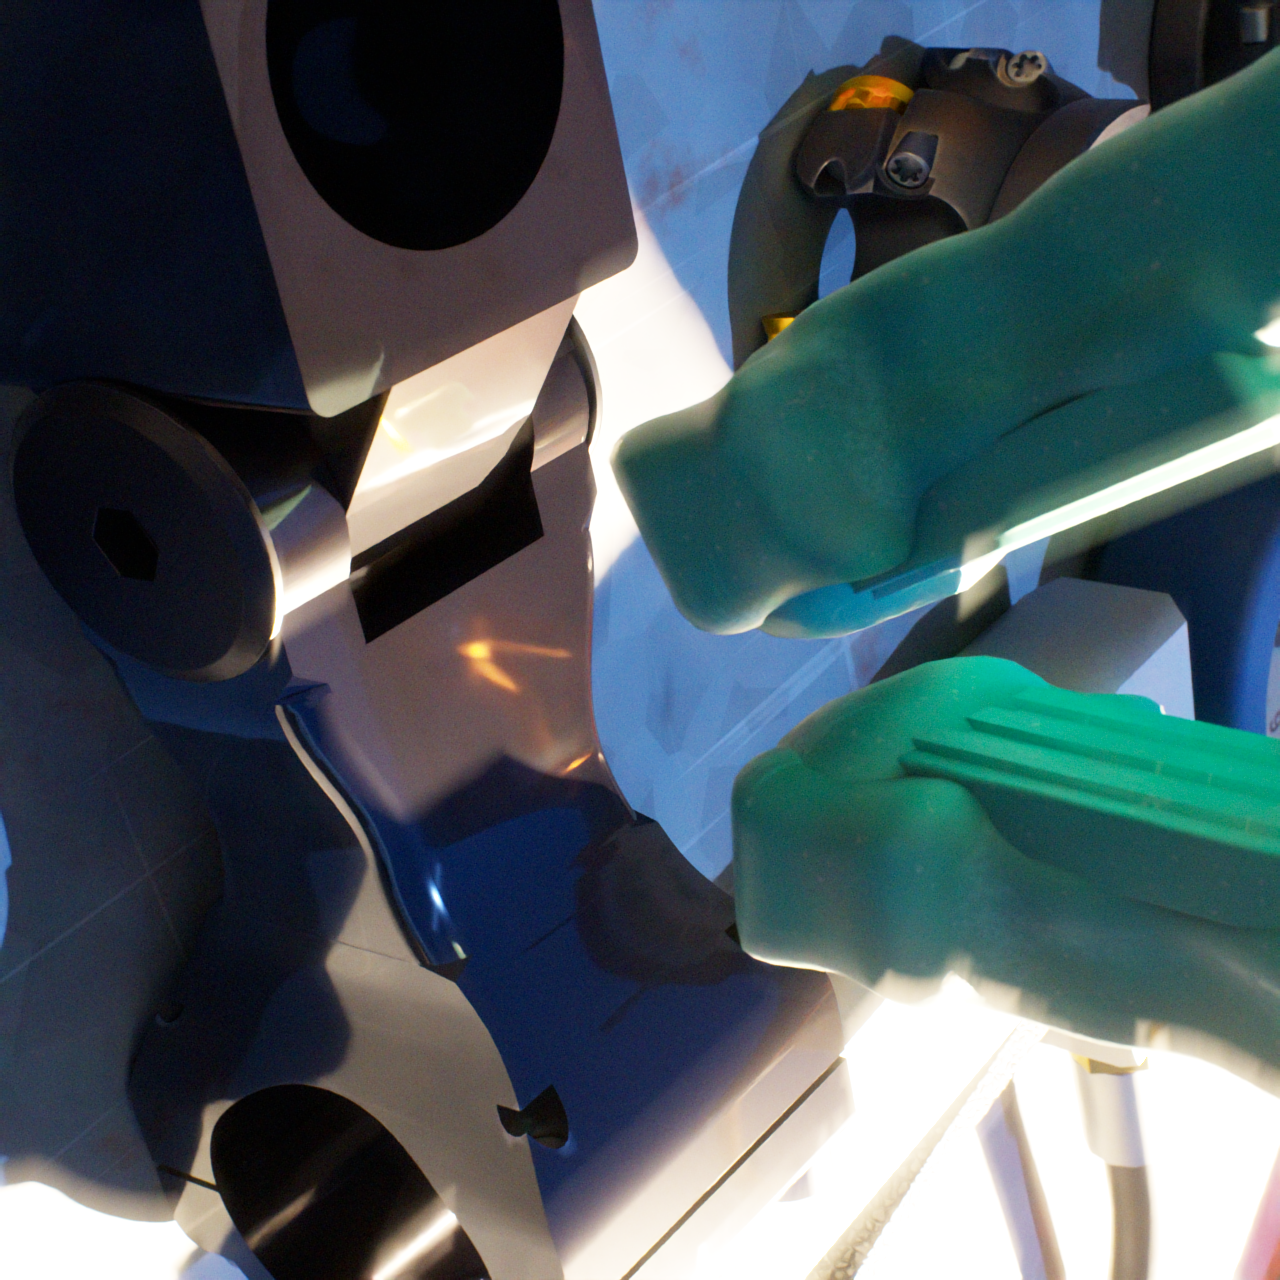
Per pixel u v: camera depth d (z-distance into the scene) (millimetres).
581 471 184
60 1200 199
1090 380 120
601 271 168
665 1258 187
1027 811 131
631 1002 186
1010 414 124
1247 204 112
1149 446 119
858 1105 262
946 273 126
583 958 185
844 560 129
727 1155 192
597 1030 183
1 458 180
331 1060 187
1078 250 120
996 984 137
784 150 260
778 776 138
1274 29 313
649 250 243
